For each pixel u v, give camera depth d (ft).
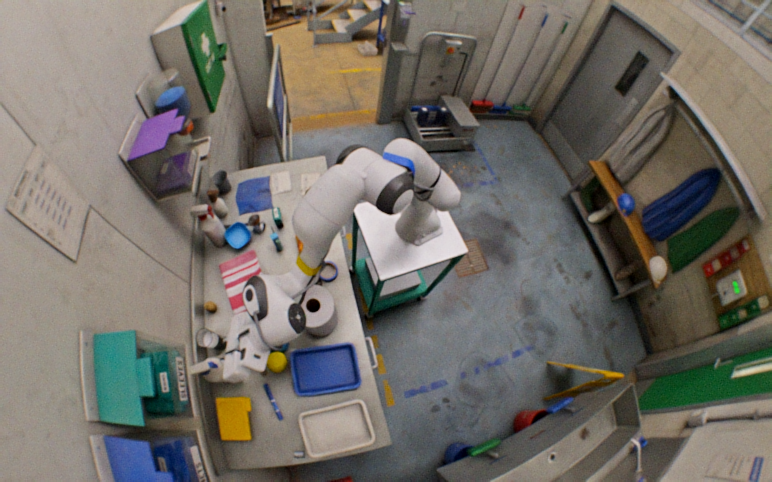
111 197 1.543
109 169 1.505
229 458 2.252
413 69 7.404
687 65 3.010
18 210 0.540
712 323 3.624
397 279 5.444
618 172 6.617
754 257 2.280
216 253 3.363
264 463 2.306
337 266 3.492
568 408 3.725
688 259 4.544
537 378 5.731
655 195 5.581
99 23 0.901
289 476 4.039
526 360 5.928
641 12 3.528
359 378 2.805
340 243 3.642
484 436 5.041
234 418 2.328
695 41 2.389
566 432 2.843
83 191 1.181
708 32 1.892
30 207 0.639
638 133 5.465
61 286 0.891
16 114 0.426
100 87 1.207
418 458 4.747
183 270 2.740
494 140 9.436
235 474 2.314
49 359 0.638
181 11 2.141
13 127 0.427
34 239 0.680
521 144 9.600
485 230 7.499
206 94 2.854
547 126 9.635
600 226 7.673
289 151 7.317
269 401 2.654
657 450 1.959
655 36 3.550
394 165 2.019
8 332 0.393
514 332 6.235
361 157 2.003
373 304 4.779
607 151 7.049
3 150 0.389
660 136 4.671
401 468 4.618
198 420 2.125
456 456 4.800
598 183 7.202
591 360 6.010
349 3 15.858
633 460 2.196
